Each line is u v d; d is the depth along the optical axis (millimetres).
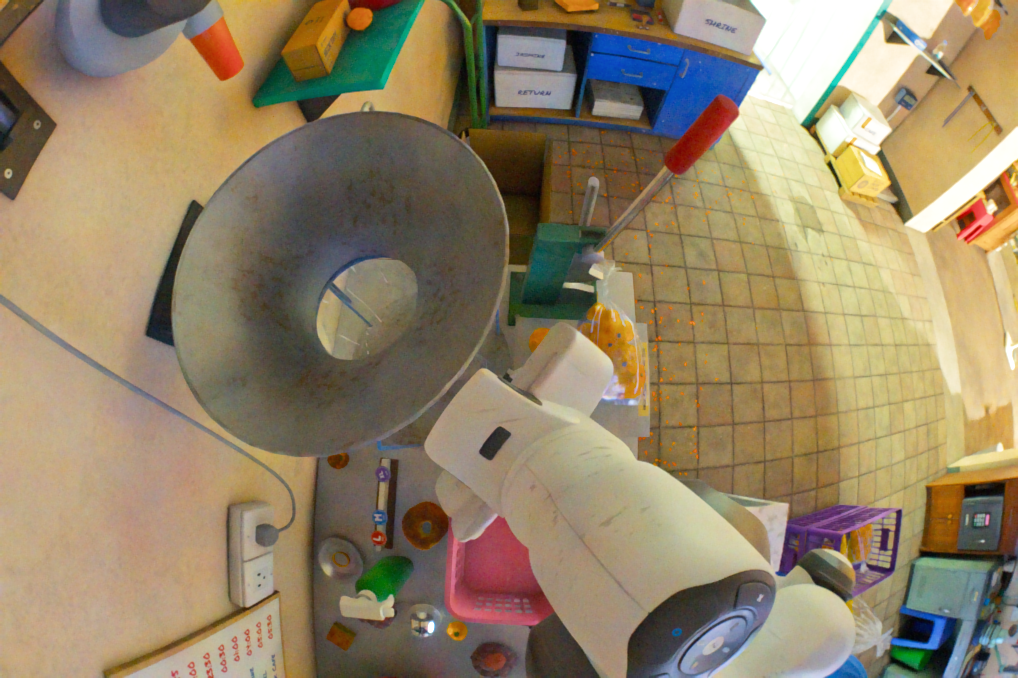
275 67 456
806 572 288
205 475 377
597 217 1871
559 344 311
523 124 2115
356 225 405
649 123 1990
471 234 324
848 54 1461
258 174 339
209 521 365
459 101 2205
